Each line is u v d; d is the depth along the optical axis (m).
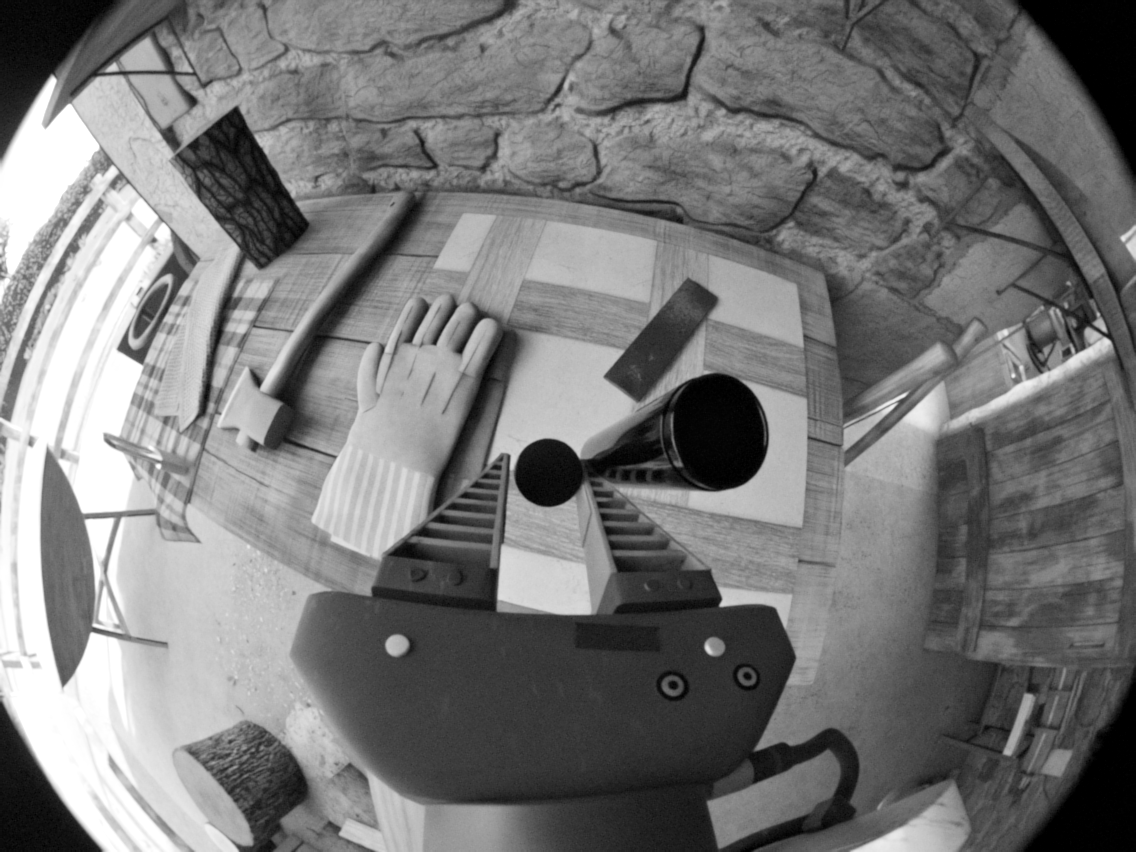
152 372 0.342
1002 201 0.154
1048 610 0.319
